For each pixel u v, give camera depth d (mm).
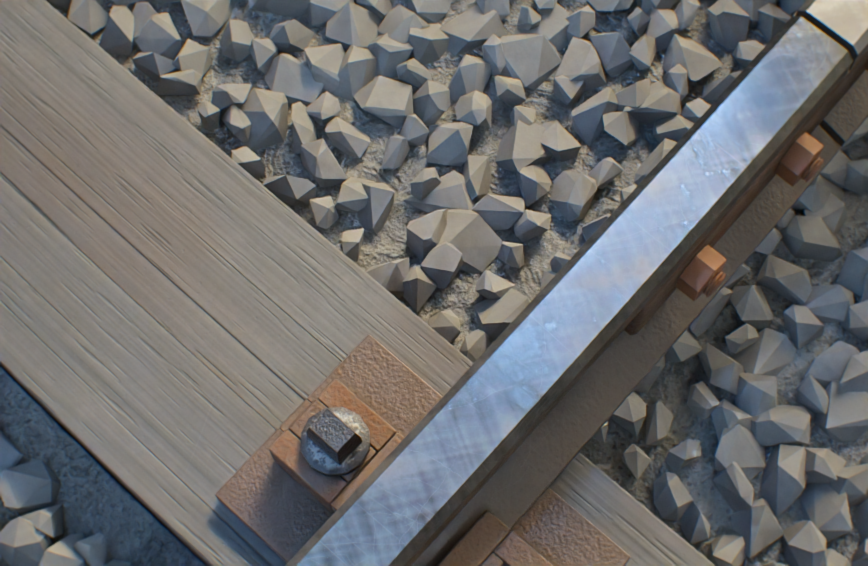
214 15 1192
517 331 844
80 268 1005
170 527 939
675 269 882
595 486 946
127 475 950
